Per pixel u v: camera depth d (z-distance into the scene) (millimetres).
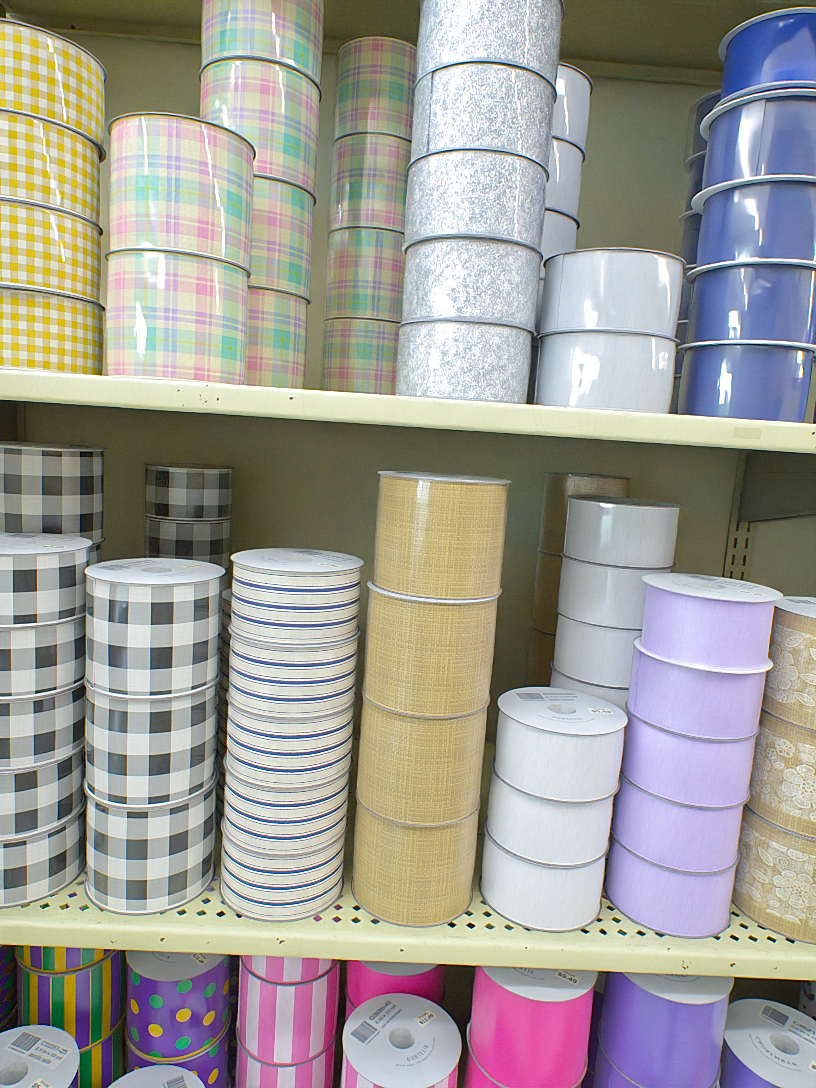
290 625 640
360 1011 796
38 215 587
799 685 678
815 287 622
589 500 787
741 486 1129
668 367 630
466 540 633
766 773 712
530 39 581
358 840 708
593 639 791
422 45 610
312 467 1060
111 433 1047
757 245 616
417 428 1038
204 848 707
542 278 727
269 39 692
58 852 694
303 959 828
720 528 1085
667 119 1002
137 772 654
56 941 655
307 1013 841
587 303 615
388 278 875
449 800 664
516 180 591
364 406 593
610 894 743
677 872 683
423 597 638
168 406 590
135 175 590
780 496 966
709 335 647
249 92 697
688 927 691
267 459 1057
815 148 601
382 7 891
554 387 644
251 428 1050
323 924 677
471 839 701
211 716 697
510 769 689
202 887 713
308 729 653
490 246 598
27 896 679
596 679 794
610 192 1014
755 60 725
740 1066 751
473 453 1062
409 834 670
